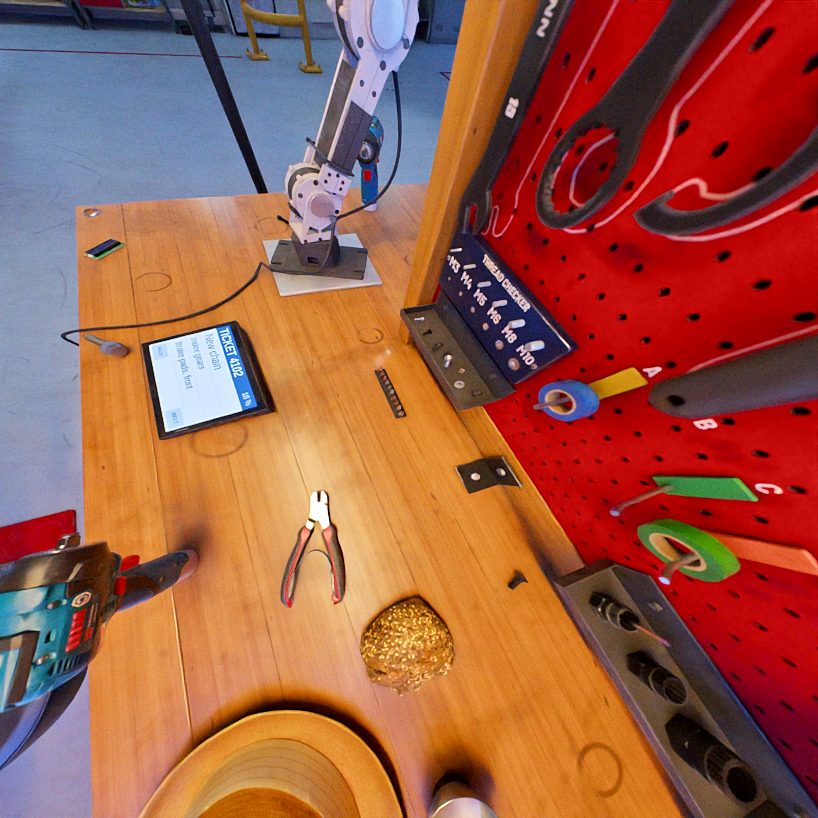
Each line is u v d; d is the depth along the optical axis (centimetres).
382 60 31.4
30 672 17.4
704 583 18.9
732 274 12.0
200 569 34.3
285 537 36.6
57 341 137.3
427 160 250.1
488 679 32.2
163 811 25.7
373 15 27.6
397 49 31.0
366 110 35.2
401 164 242.7
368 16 27.7
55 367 131.3
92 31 305.7
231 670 30.5
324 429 43.7
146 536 35.2
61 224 172.6
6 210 173.5
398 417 45.1
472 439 45.3
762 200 9.8
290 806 23.6
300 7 270.9
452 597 35.4
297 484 39.7
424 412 46.6
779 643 16.1
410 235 67.1
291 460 41.1
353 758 28.3
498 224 22.9
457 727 30.2
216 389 42.5
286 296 54.9
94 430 40.3
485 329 28.1
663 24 10.2
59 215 175.9
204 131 236.2
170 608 32.4
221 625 32.1
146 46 301.6
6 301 144.6
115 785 26.3
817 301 10.3
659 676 21.4
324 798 25.1
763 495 14.1
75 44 287.2
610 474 22.6
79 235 56.9
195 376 43.5
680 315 14.3
